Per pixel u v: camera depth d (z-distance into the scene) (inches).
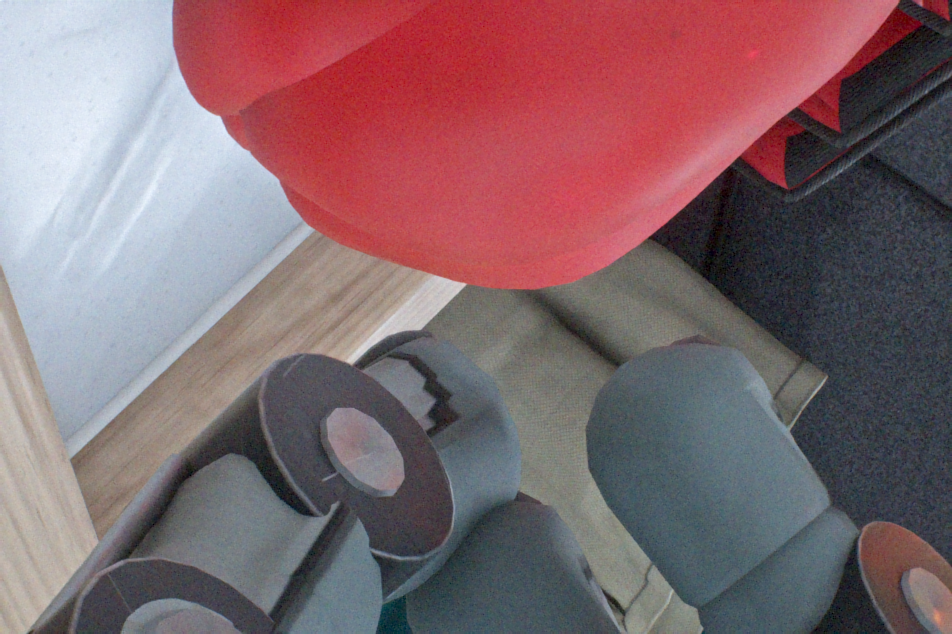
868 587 5.91
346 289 14.48
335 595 5.59
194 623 5.10
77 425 13.91
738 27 9.81
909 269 68.55
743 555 6.00
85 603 4.96
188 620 5.09
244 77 10.24
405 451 6.18
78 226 12.31
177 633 5.04
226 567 5.53
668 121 9.91
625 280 61.76
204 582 5.27
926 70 30.31
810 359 76.67
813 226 70.40
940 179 64.18
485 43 9.70
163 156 12.56
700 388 6.08
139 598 5.09
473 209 10.02
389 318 14.57
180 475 5.96
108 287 13.05
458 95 9.77
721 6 9.76
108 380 13.85
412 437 6.24
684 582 6.13
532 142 9.83
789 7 9.85
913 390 73.71
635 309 61.44
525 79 9.72
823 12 9.96
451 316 61.56
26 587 12.71
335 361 6.22
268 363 14.25
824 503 6.08
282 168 10.39
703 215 74.65
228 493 5.74
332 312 14.41
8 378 10.94
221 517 5.66
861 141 32.04
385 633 79.73
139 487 13.88
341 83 9.88
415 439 6.25
